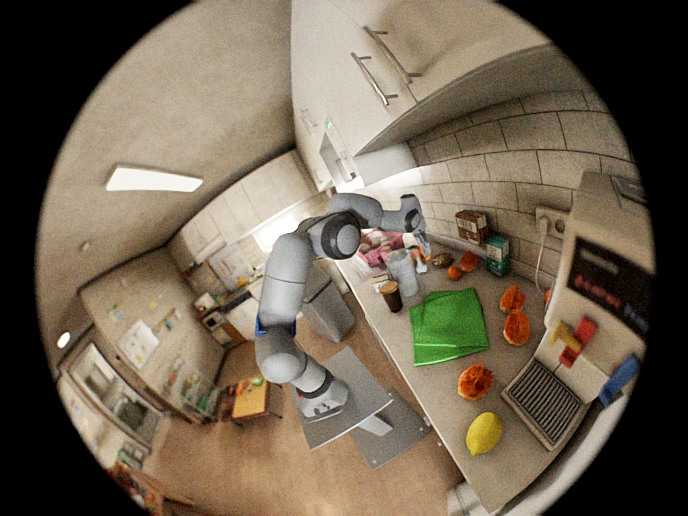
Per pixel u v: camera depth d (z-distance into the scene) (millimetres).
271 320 430
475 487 90
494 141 308
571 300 79
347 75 296
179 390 1240
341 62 260
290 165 1982
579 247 59
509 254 485
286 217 2562
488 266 560
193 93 347
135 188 534
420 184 814
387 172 733
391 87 234
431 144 566
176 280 2133
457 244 777
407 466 576
